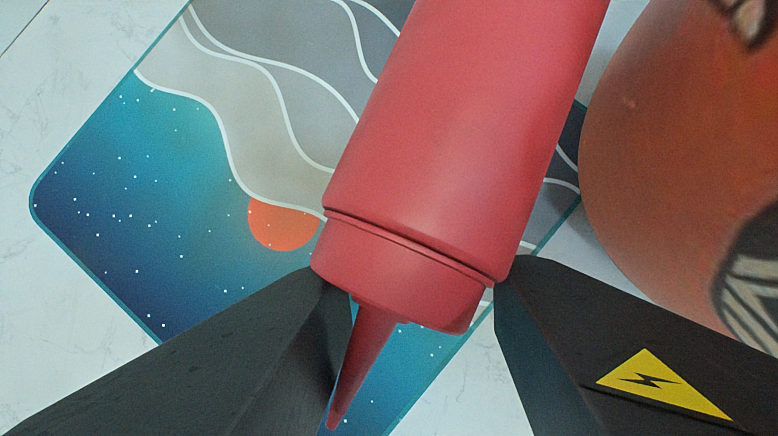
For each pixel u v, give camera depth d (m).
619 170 0.117
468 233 0.061
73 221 0.236
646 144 0.101
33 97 0.252
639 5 0.220
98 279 0.231
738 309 0.091
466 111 0.062
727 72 0.075
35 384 0.232
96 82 0.248
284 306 0.071
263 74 0.234
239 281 0.222
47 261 0.239
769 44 0.066
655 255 0.112
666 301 0.126
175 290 0.225
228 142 0.231
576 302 0.062
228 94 0.234
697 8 0.086
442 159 0.061
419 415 0.209
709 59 0.079
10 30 0.252
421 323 0.063
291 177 0.225
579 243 0.210
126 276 0.229
